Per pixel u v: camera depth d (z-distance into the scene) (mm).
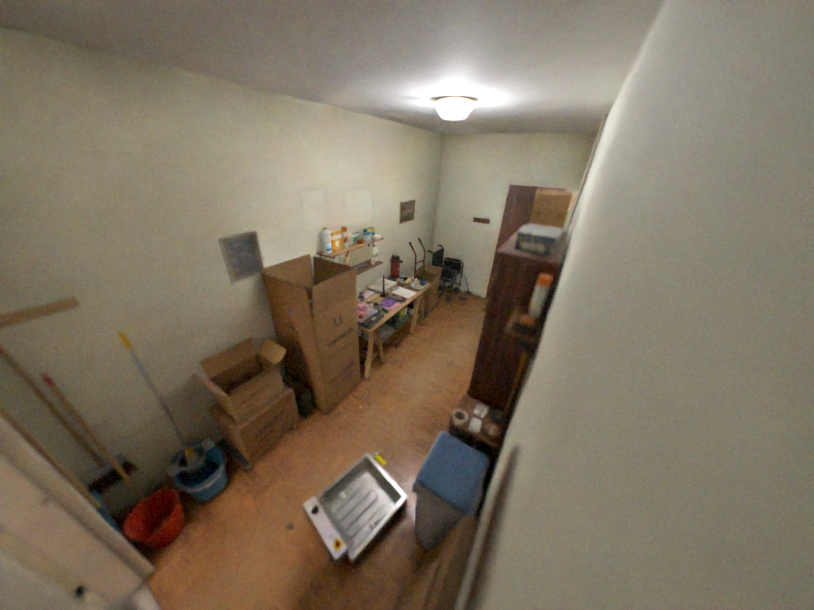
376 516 1971
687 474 97
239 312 2275
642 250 230
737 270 106
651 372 147
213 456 2222
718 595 72
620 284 262
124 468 1824
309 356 2457
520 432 801
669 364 132
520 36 964
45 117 1214
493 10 809
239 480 2165
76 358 1516
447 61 1237
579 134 3605
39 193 1257
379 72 1440
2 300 1253
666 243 184
